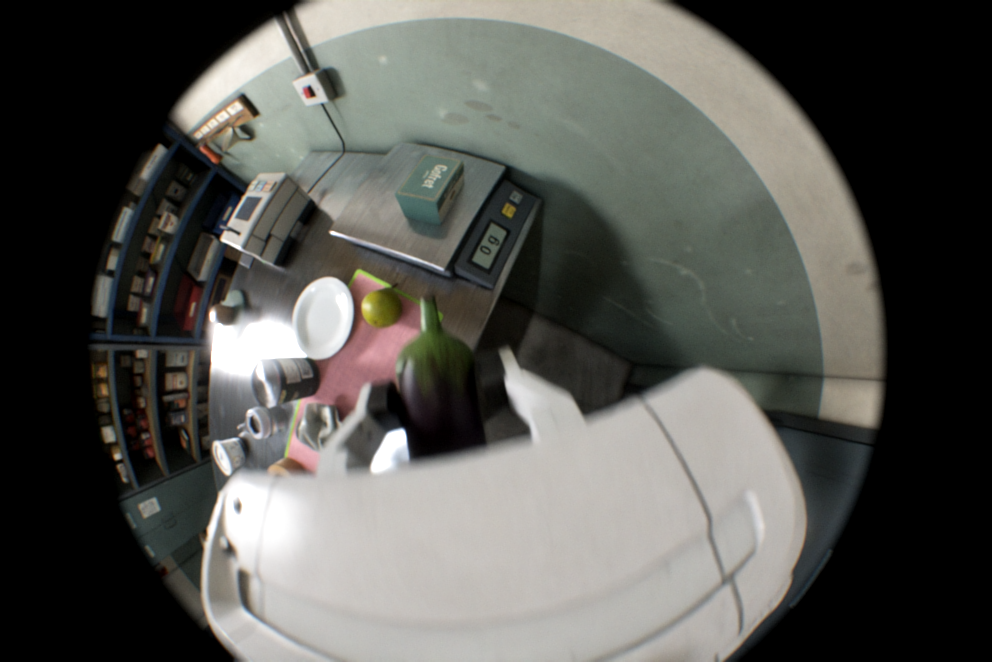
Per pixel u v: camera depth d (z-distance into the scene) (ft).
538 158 1.002
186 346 1.703
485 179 1.086
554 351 4.373
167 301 1.289
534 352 4.342
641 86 0.292
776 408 1.081
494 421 4.283
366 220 1.035
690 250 1.026
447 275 1.214
